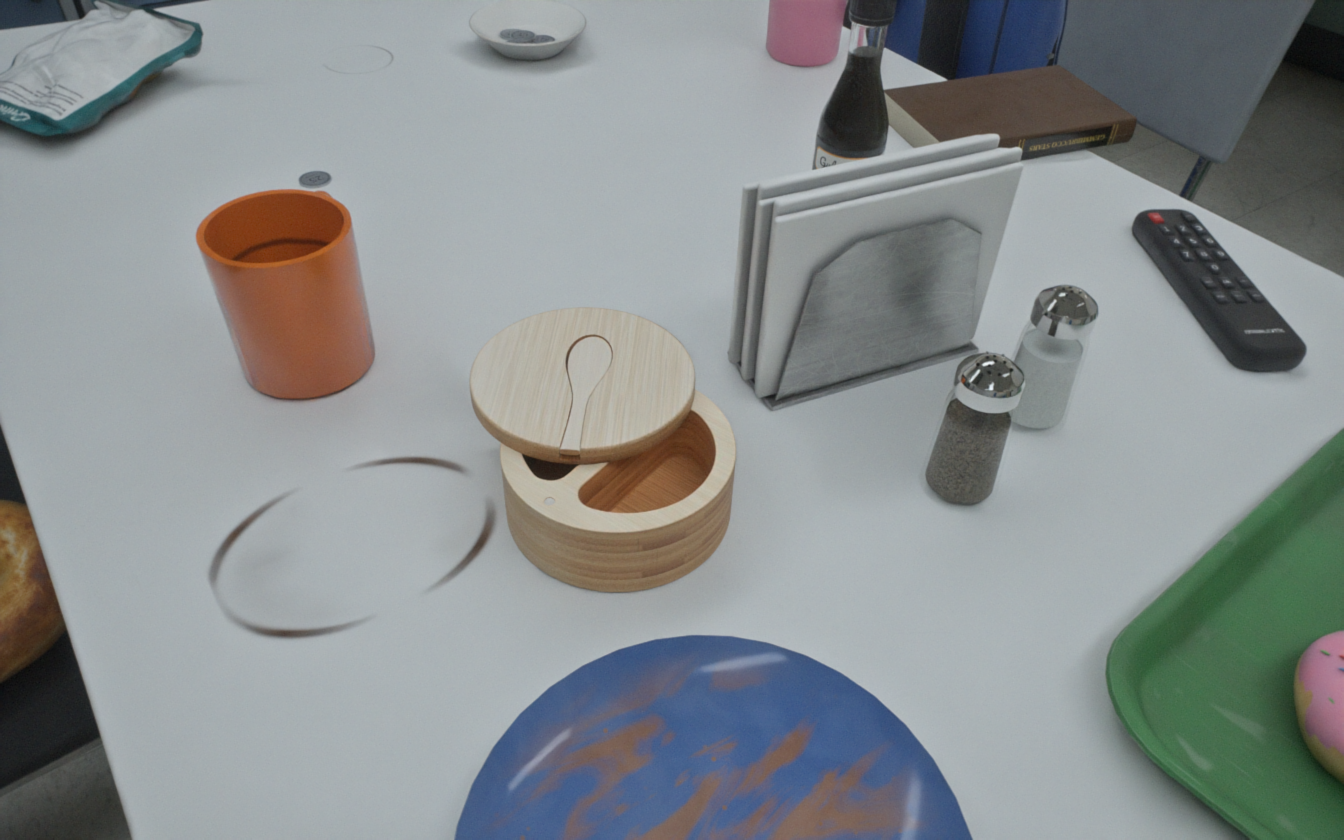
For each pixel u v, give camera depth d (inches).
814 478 22.67
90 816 46.87
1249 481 23.09
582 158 33.04
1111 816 17.15
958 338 25.75
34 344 25.15
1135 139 99.19
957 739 18.06
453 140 33.58
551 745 17.13
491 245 29.13
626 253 29.09
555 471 22.05
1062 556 21.26
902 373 25.43
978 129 33.46
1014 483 22.78
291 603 19.72
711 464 21.44
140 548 20.61
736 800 16.87
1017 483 22.78
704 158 33.33
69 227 28.94
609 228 30.03
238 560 20.46
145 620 19.35
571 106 35.71
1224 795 16.66
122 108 34.23
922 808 16.50
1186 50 45.59
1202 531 21.92
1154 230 29.58
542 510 19.27
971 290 24.80
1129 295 28.30
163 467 22.27
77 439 22.81
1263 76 43.20
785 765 17.35
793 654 18.33
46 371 24.44
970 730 18.20
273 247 24.28
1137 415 24.61
